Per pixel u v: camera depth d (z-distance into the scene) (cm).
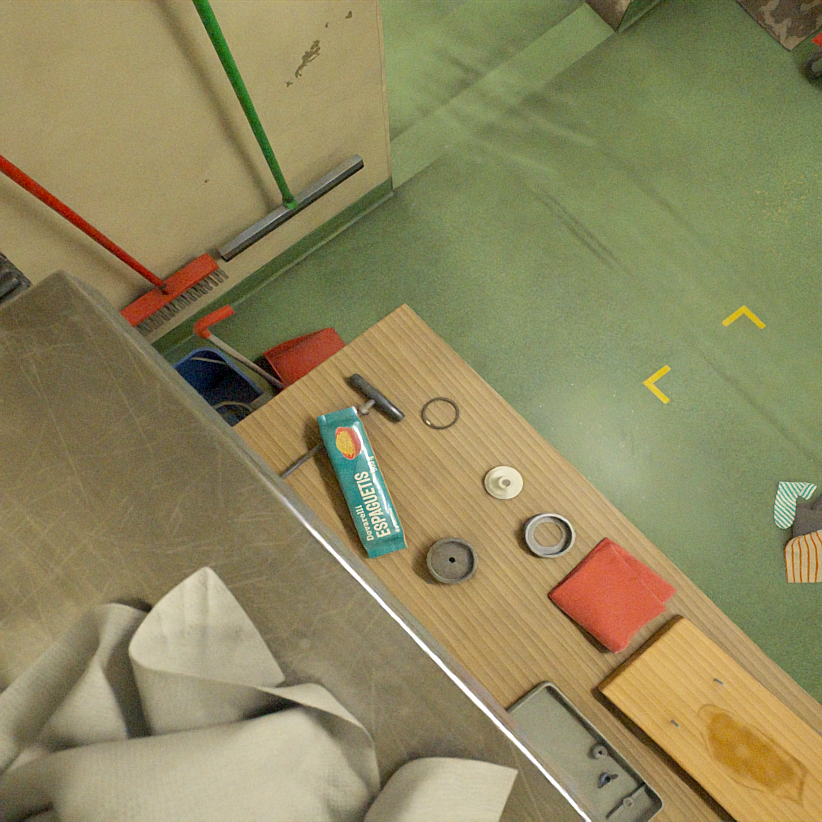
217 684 27.6
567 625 102.7
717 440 195.1
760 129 208.6
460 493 105.4
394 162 206.6
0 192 104.7
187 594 30.6
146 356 33.2
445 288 201.1
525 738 32.6
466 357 198.2
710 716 98.3
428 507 105.1
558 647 102.3
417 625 33.7
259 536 31.9
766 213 204.9
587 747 100.0
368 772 29.8
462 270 201.9
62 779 25.8
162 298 154.8
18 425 32.5
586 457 194.2
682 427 195.6
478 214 204.4
